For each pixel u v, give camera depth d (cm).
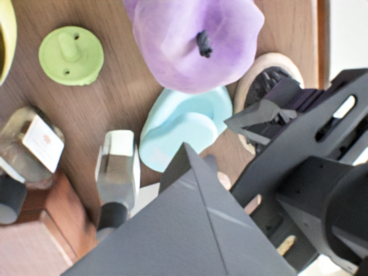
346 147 18.6
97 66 26.3
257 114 22.1
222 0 16.4
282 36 28.7
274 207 15.6
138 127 33.8
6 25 20.3
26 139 27.5
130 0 23.1
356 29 30.9
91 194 39.3
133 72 30.0
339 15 30.0
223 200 5.2
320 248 16.0
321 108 15.9
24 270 34.3
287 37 28.8
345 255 12.8
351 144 17.0
